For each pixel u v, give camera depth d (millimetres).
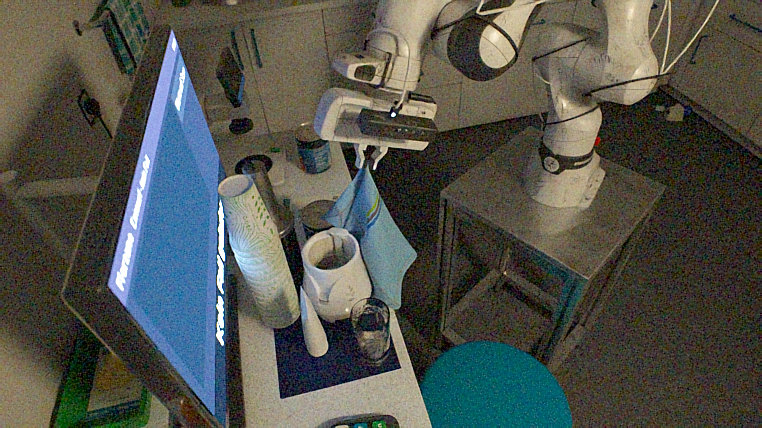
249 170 740
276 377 789
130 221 394
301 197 1133
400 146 738
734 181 2209
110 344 361
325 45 2049
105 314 336
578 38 831
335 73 2156
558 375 1540
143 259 405
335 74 2159
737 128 2346
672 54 2583
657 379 1507
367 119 613
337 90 664
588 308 1453
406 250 898
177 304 469
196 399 465
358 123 636
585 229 992
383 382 773
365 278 835
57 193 668
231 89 973
